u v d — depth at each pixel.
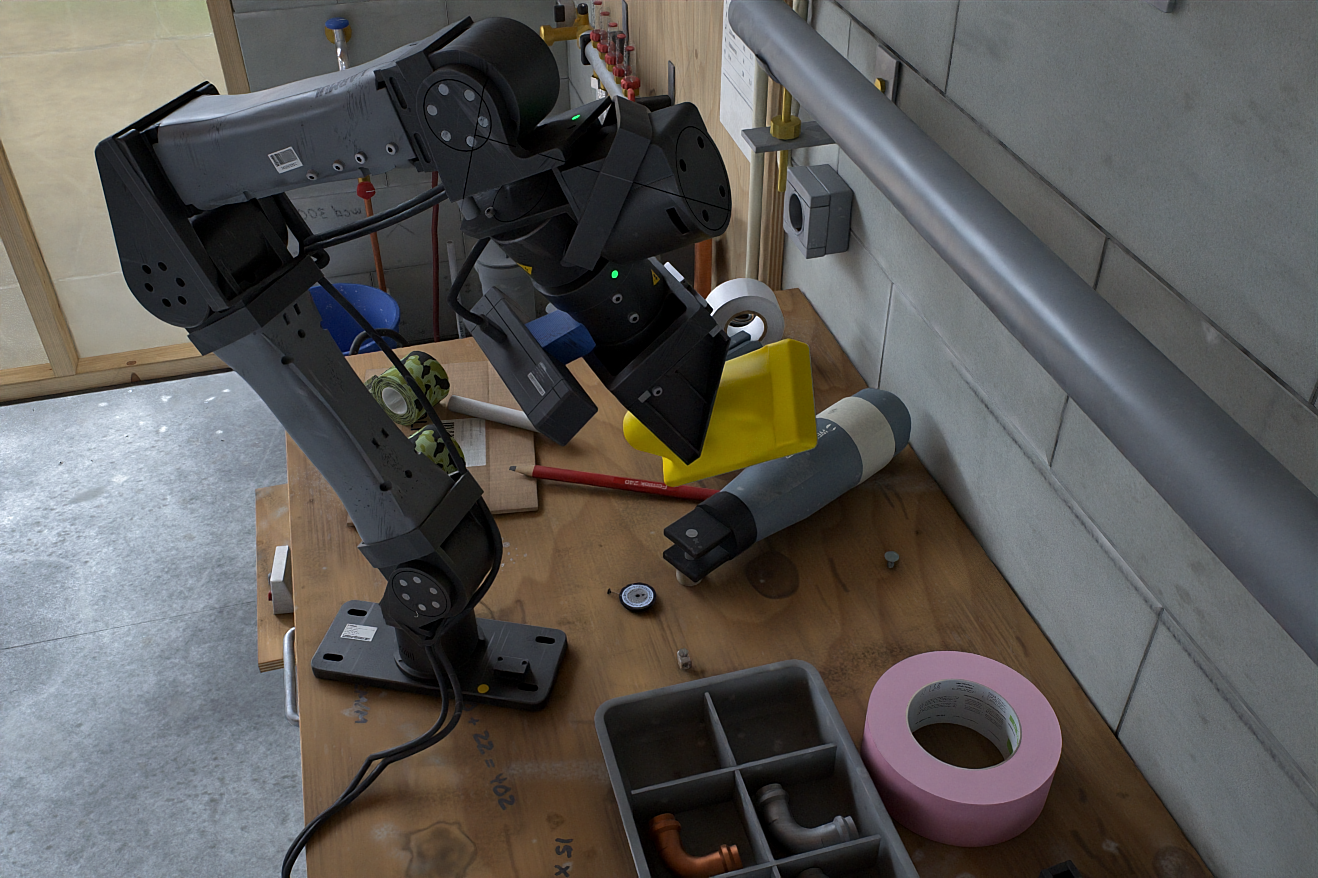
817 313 1.344
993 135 0.911
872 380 1.222
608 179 0.589
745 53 1.371
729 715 0.888
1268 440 0.677
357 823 0.824
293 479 1.112
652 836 0.793
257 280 0.760
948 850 0.806
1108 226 0.788
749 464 0.769
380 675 0.911
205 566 2.278
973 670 0.866
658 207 0.595
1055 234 0.851
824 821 0.820
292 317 0.770
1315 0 0.591
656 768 0.855
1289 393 0.655
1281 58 0.619
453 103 0.590
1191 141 0.696
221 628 2.153
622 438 1.158
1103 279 0.804
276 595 1.588
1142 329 0.772
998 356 0.961
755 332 1.254
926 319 1.078
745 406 0.746
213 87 0.734
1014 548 0.990
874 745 0.818
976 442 1.023
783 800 0.808
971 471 1.042
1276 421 0.668
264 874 1.769
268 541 1.723
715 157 0.627
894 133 0.835
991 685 0.855
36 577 2.256
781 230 1.397
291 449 1.147
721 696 0.878
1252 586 0.530
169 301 0.744
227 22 2.342
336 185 2.578
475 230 0.646
